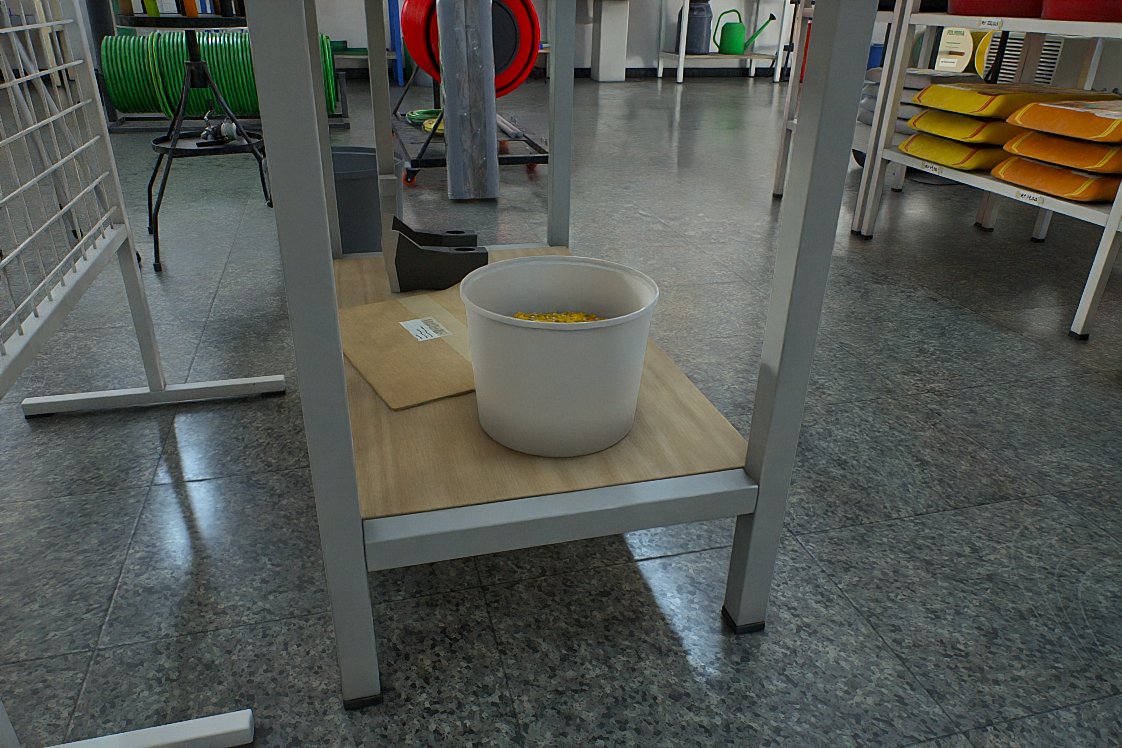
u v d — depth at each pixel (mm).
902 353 1561
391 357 1016
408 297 1212
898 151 2133
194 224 2285
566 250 1461
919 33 4666
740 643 855
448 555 715
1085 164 1608
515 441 815
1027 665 835
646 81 6190
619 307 898
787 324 700
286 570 946
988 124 1855
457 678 804
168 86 3581
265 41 498
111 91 3552
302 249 561
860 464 1187
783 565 973
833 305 1795
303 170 538
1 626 855
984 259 2136
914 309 1782
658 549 996
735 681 808
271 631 857
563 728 752
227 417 1276
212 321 1635
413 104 4706
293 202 545
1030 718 774
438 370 985
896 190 2845
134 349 1504
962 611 907
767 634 868
